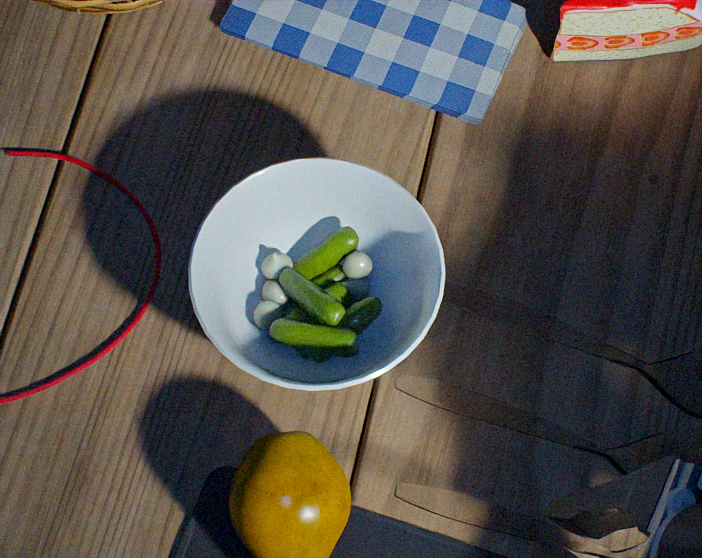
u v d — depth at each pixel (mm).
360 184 975
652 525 862
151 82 1063
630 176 1037
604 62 1069
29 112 1054
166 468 961
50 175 1039
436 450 965
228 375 983
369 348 971
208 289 954
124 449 965
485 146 1045
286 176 974
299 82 1063
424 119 1052
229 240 974
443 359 988
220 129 1049
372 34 1068
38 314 999
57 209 1027
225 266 975
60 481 957
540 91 1061
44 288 1006
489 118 1053
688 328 996
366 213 986
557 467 961
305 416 973
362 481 958
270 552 894
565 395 979
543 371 985
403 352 922
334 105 1056
